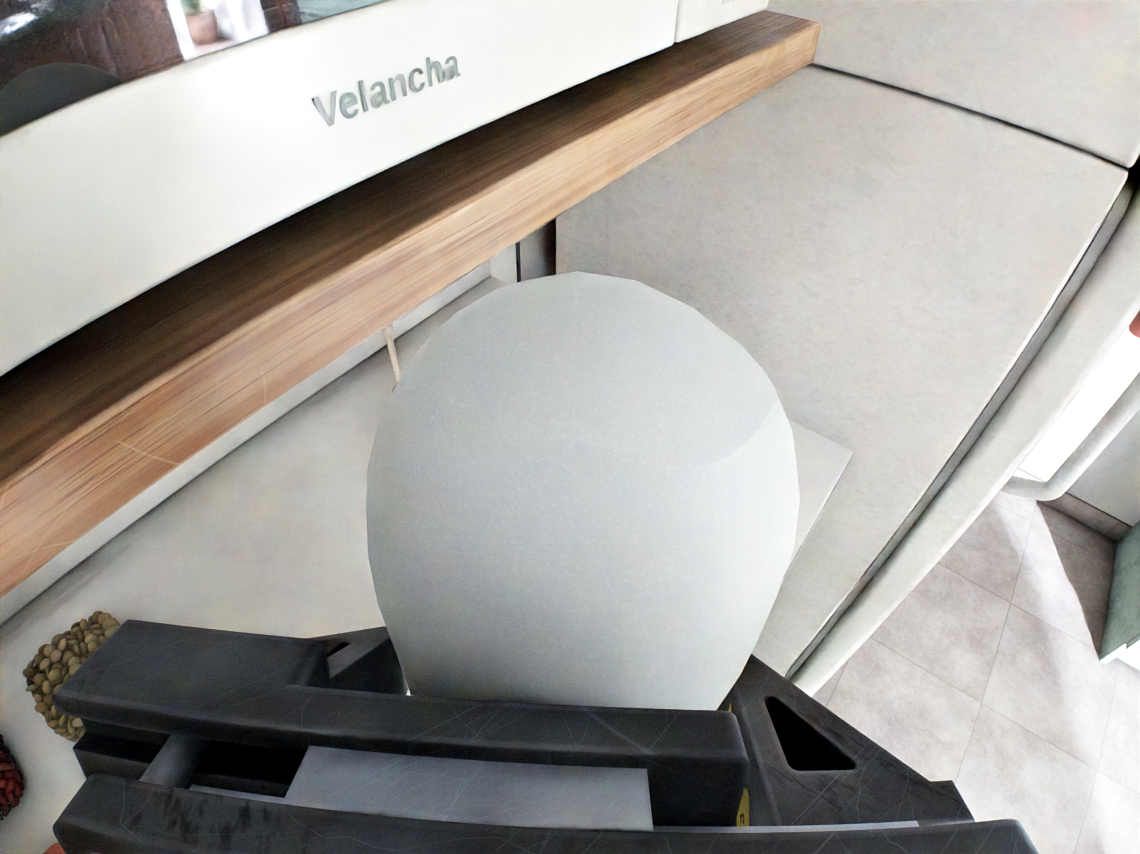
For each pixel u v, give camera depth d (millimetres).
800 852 56
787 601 995
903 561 784
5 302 118
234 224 156
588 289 91
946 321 569
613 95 275
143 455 149
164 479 551
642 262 765
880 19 454
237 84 138
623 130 260
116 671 74
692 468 75
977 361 571
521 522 76
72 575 503
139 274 141
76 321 133
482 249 222
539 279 100
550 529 76
